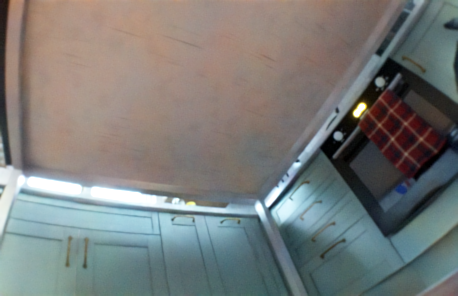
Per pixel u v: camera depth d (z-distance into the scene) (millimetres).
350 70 968
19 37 515
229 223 1457
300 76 946
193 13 679
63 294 721
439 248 735
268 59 857
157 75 781
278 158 1251
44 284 712
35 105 698
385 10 823
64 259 824
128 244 1036
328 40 863
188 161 1085
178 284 1004
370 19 838
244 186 1328
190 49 755
